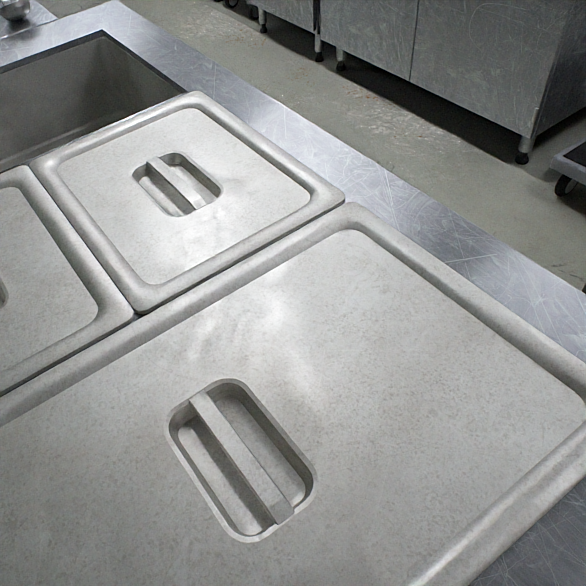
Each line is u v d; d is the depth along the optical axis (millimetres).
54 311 571
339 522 402
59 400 498
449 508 400
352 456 434
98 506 429
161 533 410
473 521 391
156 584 387
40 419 486
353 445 440
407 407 457
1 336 556
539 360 470
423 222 601
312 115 2418
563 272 1685
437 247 574
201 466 457
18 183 726
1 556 411
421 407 455
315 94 2533
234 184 681
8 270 620
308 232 601
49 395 500
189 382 496
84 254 616
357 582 374
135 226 648
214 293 558
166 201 699
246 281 568
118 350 523
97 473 447
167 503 424
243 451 443
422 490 410
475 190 1977
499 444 428
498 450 425
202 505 420
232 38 3016
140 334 532
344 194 639
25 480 449
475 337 495
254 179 684
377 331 511
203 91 844
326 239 599
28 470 455
